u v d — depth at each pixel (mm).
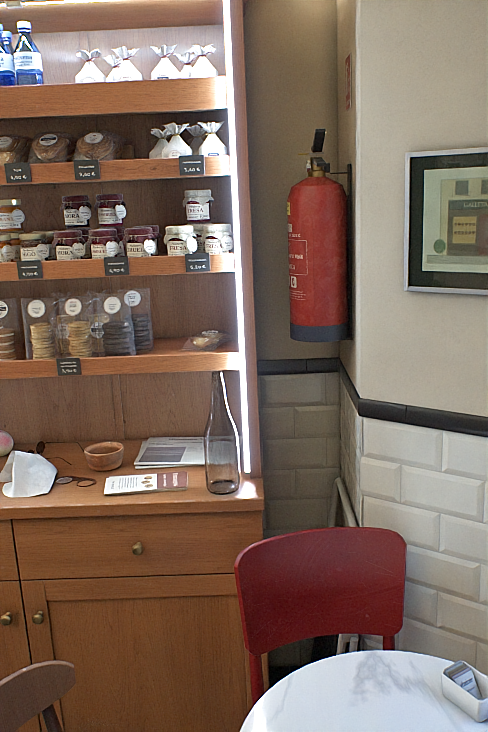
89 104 1595
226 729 1897
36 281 2018
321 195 1640
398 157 1489
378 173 1523
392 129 1482
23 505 1713
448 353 1526
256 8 1845
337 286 1704
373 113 1498
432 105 1422
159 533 1738
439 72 1399
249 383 1746
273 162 1945
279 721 1290
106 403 2111
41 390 2102
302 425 2143
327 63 1878
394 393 1625
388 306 1582
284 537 1628
